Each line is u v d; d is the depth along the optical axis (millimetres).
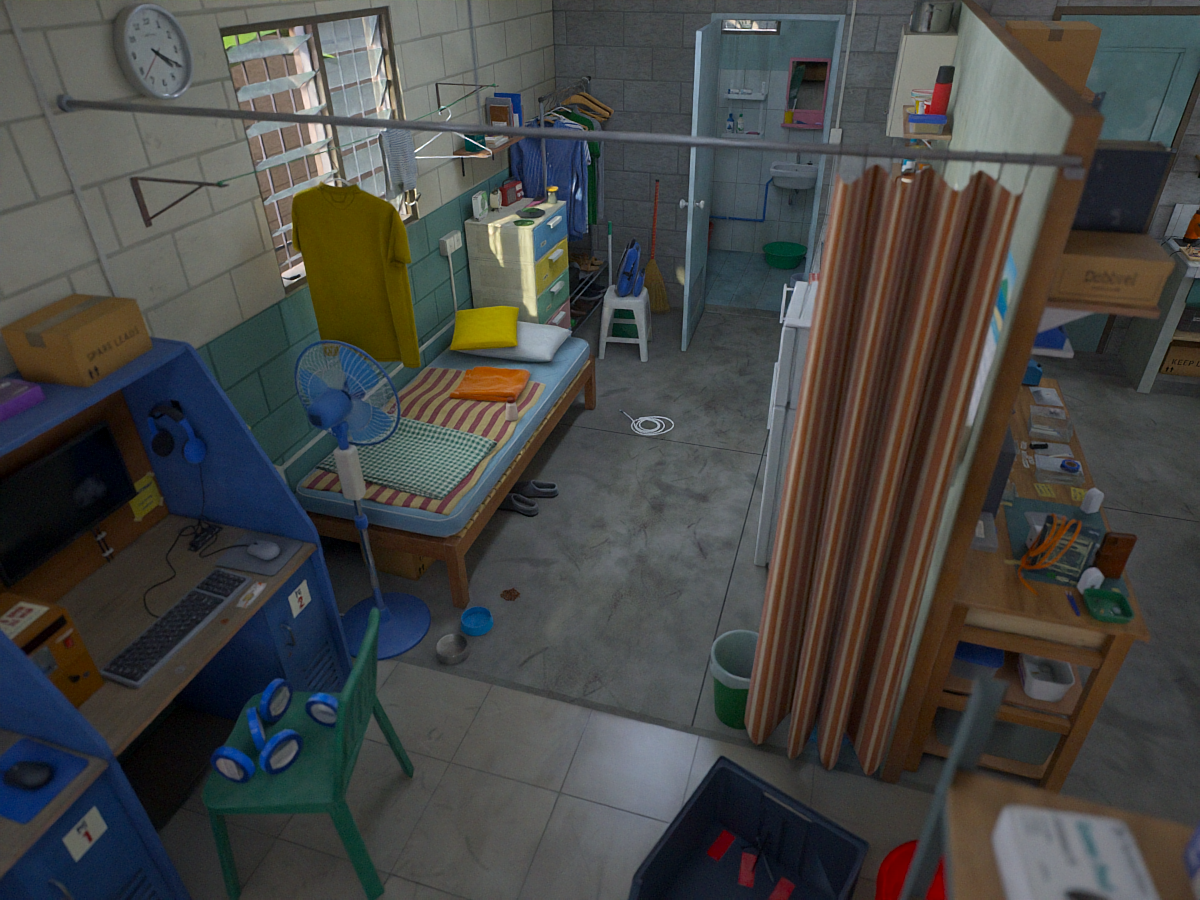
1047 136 1711
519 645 3192
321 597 2718
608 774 2697
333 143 3340
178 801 2629
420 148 3631
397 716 2905
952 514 2097
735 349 5490
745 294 6341
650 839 2503
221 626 2277
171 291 2627
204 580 2405
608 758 2749
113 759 1926
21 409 1960
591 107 5208
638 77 5326
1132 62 4516
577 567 3587
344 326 3194
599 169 5174
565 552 3676
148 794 2652
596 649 3171
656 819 2559
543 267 4620
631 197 5767
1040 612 2219
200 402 2394
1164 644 3180
